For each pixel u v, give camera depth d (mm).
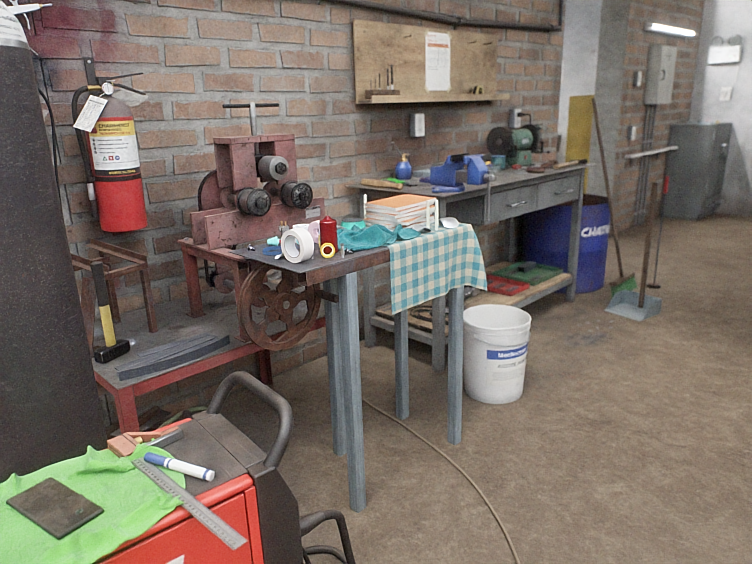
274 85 2438
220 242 1871
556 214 3682
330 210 2800
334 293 1927
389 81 2875
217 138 1881
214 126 2279
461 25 3233
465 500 1854
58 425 1096
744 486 1878
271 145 2055
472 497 1867
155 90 2086
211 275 2030
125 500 928
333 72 2655
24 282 1007
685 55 5795
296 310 2109
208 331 1934
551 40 3938
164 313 2122
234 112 2329
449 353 2064
